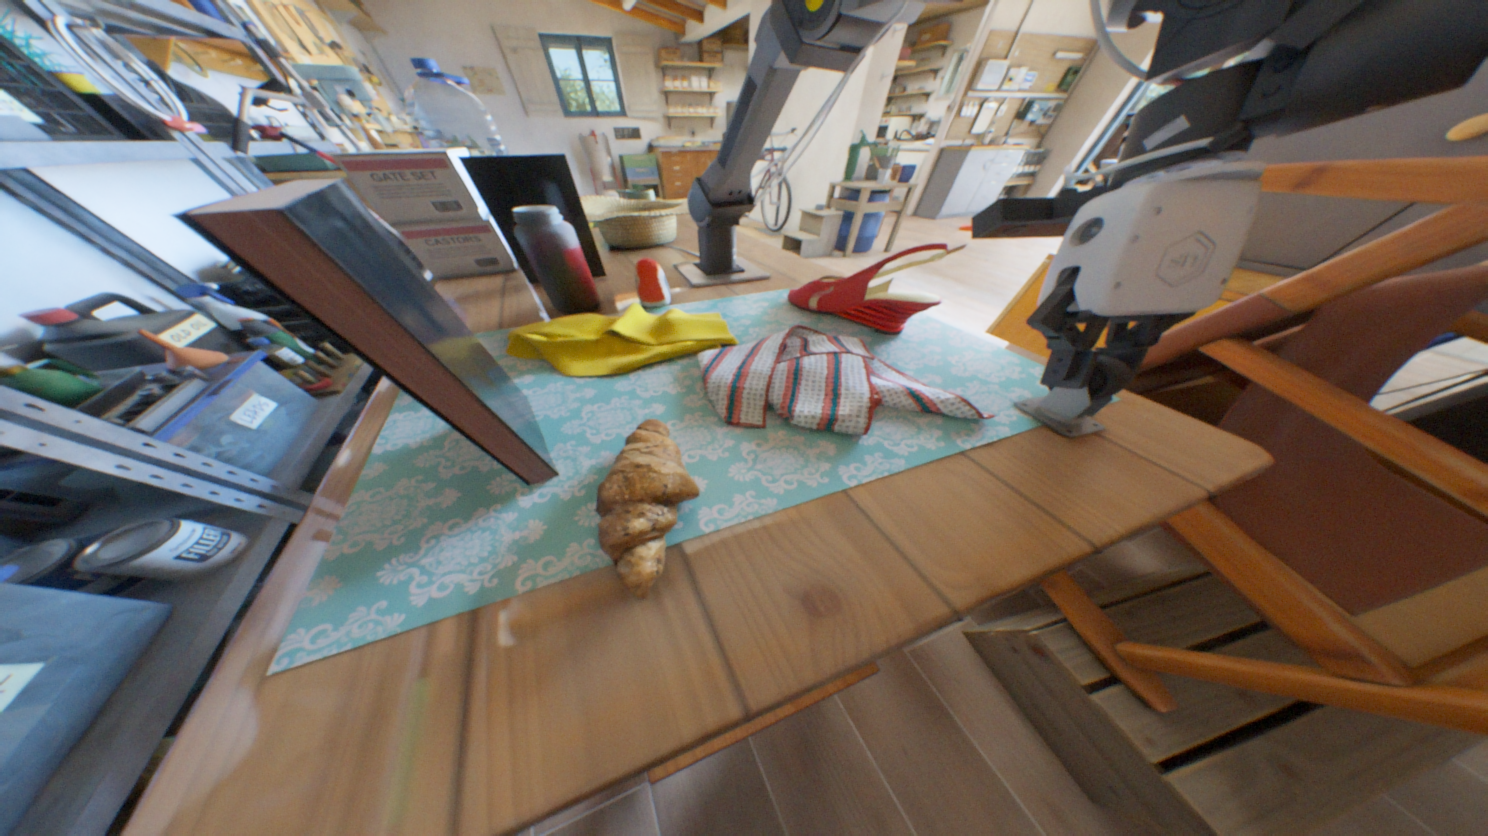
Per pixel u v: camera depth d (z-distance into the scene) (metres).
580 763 0.140
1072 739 0.567
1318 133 0.625
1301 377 0.329
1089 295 0.227
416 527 0.226
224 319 1.007
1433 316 0.399
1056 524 0.223
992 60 3.359
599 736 0.146
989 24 3.192
